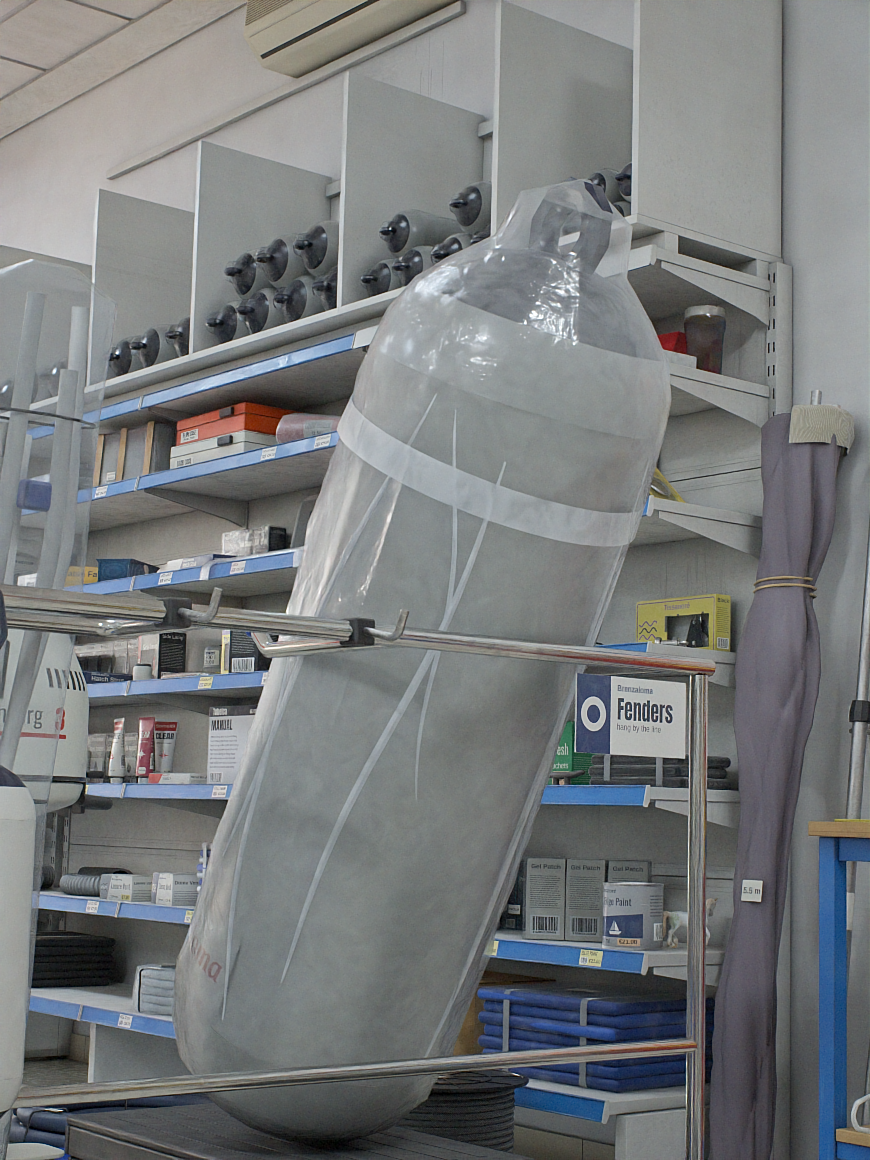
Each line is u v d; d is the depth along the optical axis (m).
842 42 4.060
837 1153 3.216
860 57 4.018
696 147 3.974
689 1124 2.513
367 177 4.690
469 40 5.048
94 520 6.003
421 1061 2.233
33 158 6.960
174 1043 5.263
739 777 3.820
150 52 6.338
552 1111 3.687
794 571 3.824
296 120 5.648
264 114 5.787
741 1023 3.658
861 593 3.880
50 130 6.877
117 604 2.018
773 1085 3.663
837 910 3.269
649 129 3.887
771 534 3.867
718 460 4.152
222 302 5.188
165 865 5.716
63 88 6.756
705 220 3.974
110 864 5.963
